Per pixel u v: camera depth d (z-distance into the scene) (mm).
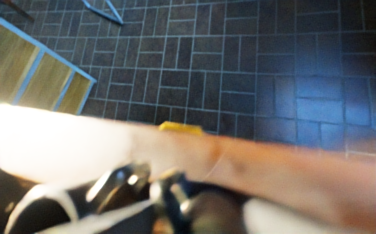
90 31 1486
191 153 197
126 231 76
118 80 1310
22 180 249
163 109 1169
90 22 1507
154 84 1225
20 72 891
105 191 112
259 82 1047
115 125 229
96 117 1293
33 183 243
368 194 153
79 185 124
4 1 1457
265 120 996
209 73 1139
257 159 179
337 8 1023
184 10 1288
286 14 1090
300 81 992
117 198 143
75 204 106
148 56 1285
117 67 1337
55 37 1575
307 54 1012
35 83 1161
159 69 1239
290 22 1073
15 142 266
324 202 159
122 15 1432
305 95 971
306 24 1047
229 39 1151
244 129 1015
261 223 85
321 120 929
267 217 79
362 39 960
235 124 1033
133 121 1208
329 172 162
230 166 184
